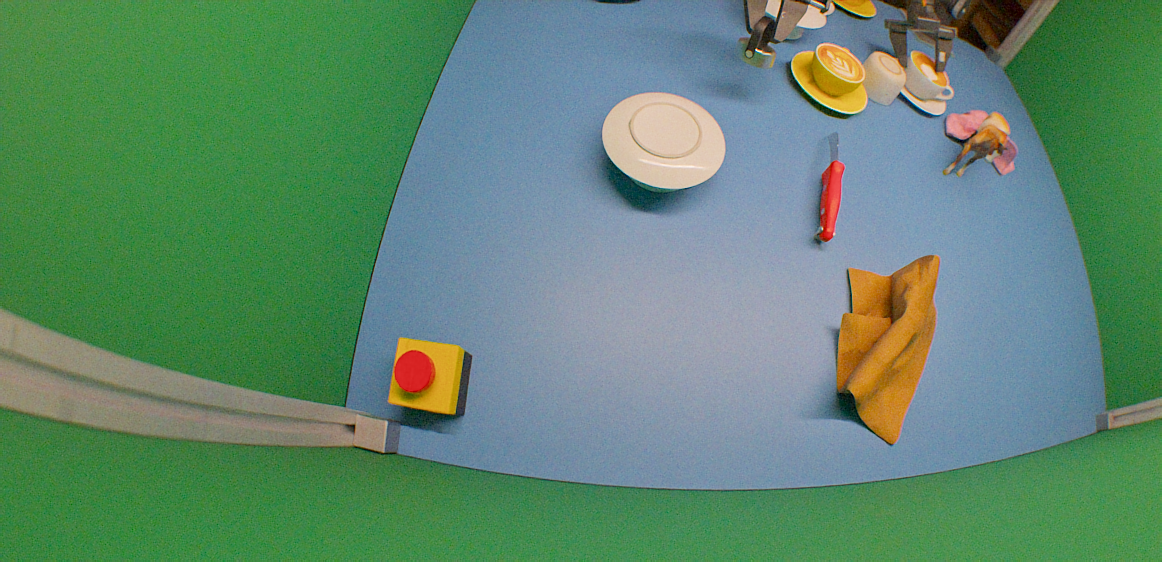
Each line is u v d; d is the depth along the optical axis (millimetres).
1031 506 135
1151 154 245
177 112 167
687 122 469
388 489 231
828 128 559
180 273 195
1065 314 457
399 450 414
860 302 456
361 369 442
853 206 513
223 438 202
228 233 240
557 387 439
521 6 649
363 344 452
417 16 472
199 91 181
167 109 157
